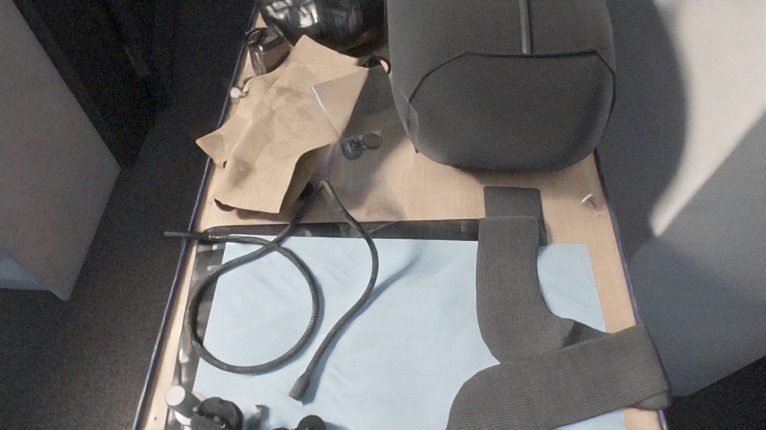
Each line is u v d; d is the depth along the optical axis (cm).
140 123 176.1
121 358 136.3
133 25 159.2
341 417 48.6
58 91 137.9
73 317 142.7
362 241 59.5
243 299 55.4
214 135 67.4
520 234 58.3
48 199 135.4
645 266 73.1
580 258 58.3
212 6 223.2
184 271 57.4
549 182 64.5
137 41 164.1
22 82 123.8
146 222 160.5
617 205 77.6
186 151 176.8
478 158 56.2
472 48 49.3
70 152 144.3
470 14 50.1
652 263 72.3
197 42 209.5
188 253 58.6
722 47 52.9
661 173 64.9
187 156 175.5
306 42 71.3
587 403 48.9
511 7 50.0
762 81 46.8
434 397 49.7
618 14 78.7
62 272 142.3
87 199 153.5
